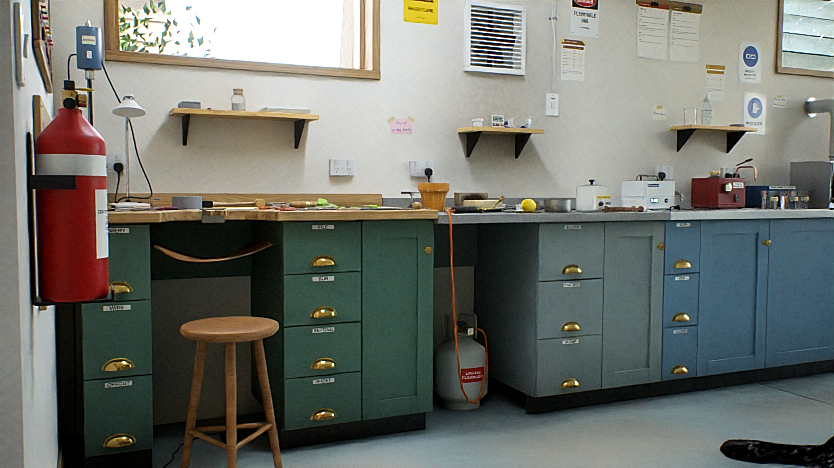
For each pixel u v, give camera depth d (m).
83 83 2.976
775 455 2.758
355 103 3.448
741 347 3.768
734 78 4.404
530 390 3.307
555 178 3.929
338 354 2.873
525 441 2.980
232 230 3.220
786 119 4.600
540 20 3.832
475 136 3.612
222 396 3.278
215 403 3.268
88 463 2.592
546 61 3.862
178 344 3.188
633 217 3.379
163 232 3.104
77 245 1.331
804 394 3.695
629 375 3.471
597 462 2.757
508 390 3.731
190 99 3.147
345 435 2.979
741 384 3.868
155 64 3.082
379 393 2.963
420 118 3.588
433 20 3.583
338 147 3.427
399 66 3.527
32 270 1.333
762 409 3.437
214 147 3.199
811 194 4.320
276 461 2.642
